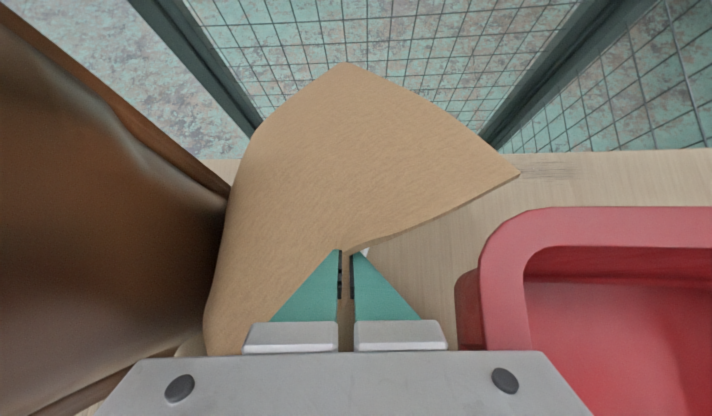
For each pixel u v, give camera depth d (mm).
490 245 109
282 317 93
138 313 137
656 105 1188
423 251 228
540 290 211
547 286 211
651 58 1240
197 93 1373
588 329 203
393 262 228
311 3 1457
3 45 93
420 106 157
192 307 174
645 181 229
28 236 94
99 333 123
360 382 63
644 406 190
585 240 107
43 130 98
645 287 207
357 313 95
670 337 199
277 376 65
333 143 155
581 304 207
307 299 102
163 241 143
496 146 880
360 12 1420
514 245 108
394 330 85
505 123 798
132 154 131
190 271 164
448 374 66
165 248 145
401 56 1340
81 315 113
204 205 184
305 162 151
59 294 104
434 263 225
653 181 228
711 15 1266
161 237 142
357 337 83
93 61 1462
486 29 1340
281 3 1471
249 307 148
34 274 97
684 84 1201
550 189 233
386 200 128
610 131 1175
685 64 1221
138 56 1452
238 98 714
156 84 1403
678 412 189
